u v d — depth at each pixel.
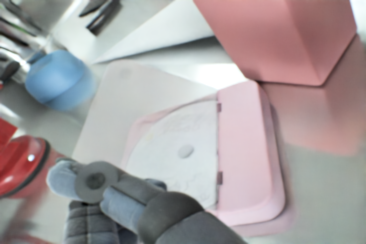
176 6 0.394
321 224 0.193
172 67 0.403
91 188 0.113
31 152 0.404
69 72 0.517
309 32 0.228
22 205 0.368
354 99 0.239
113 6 0.688
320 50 0.244
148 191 0.108
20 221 0.350
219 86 0.330
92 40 0.625
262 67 0.278
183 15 0.379
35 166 0.401
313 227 0.194
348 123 0.228
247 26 0.241
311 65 0.244
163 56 0.434
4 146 0.414
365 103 0.232
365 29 0.280
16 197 0.386
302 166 0.224
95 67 0.528
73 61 0.537
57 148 0.414
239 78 0.322
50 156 0.410
